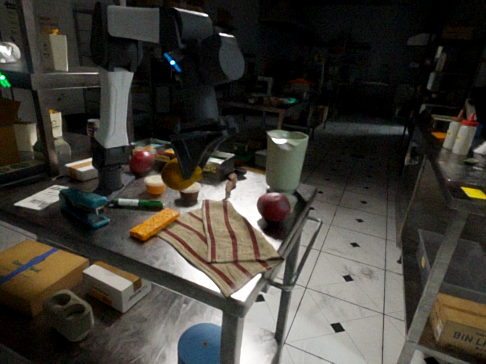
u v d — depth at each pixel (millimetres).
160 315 1302
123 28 612
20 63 1101
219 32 6045
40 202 784
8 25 2779
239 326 597
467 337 1222
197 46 492
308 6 9900
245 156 3431
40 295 1251
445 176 1238
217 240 678
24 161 958
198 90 525
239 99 3169
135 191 889
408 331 1335
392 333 1623
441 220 1967
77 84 934
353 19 9514
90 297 1365
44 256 1461
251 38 7416
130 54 689
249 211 827
